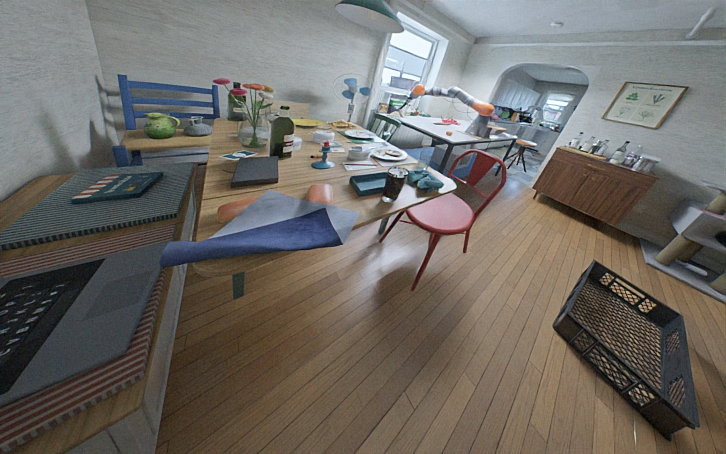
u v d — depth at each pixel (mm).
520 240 1518
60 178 753
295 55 1727
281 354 661
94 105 1084
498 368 745
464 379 696
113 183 723
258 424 527
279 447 502
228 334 680
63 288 425
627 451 616
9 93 660
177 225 667
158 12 1187
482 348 796
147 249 538
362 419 569
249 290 820
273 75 1691
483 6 2123
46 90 796
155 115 1161
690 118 1719
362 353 706
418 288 980
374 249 1151
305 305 810
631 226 1976
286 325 736
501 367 750
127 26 1142
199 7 1277
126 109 1181
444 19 2602
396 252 1163
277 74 1706
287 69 1736
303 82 1864
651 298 1081
